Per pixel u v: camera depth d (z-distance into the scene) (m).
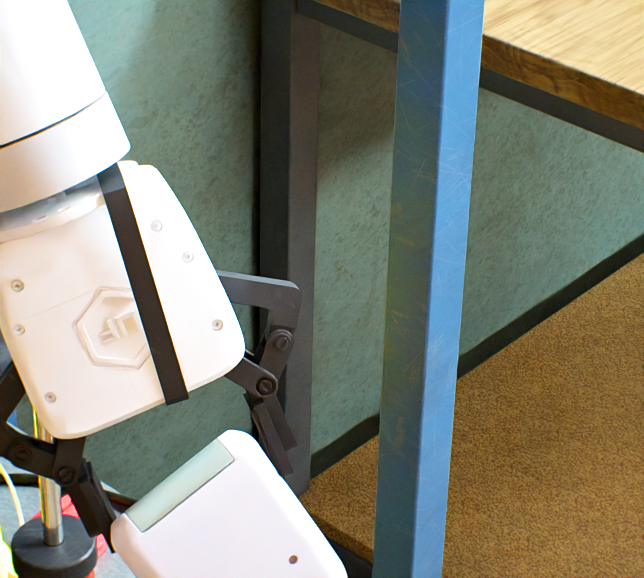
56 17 0.820
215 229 1.780
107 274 0.844
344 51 1.828
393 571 1.269
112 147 0.837
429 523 1.248
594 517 1.963
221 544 0.884
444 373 1.186
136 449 1.817
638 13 1.521
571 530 1.945
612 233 2.415
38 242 0.837
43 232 0.836
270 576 0.900
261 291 0.882
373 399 2.119
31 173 0.818
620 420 2.106
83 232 0.838
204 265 0.855
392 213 1.129
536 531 1.942
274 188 1.775
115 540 0.867
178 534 0.873
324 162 1.873
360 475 2.012
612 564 1.902
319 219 1.904
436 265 1.129
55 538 1.104
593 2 1.536
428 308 1.142
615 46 1.468
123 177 0.845
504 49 1.473
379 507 1.252
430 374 1.173
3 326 0.847
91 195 0.836
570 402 2.133
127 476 1.823
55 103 0.816
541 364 2.194
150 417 1.815
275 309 0.885
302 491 1.982
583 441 2.072
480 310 2.229
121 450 1.800
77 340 0.848
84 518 0.889
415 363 1.170
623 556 1.912
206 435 1.898
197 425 1.879
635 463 2.042
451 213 1.119
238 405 1.921
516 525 1.949
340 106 1.857
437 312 1.151
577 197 2.305
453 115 1.079
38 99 0.813
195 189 1.734
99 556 1.399
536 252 2.279
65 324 0.846
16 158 0.816
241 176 1.779
